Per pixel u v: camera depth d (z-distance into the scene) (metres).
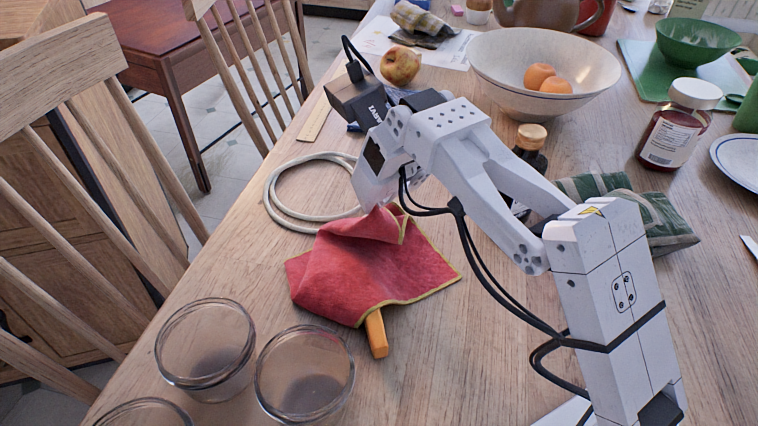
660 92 0.822
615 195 0.546
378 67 0.887
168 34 1.432
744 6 2.927
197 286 0.487
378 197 0.386
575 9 0.885
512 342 0.445
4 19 0.630
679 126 0.597
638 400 0.237
